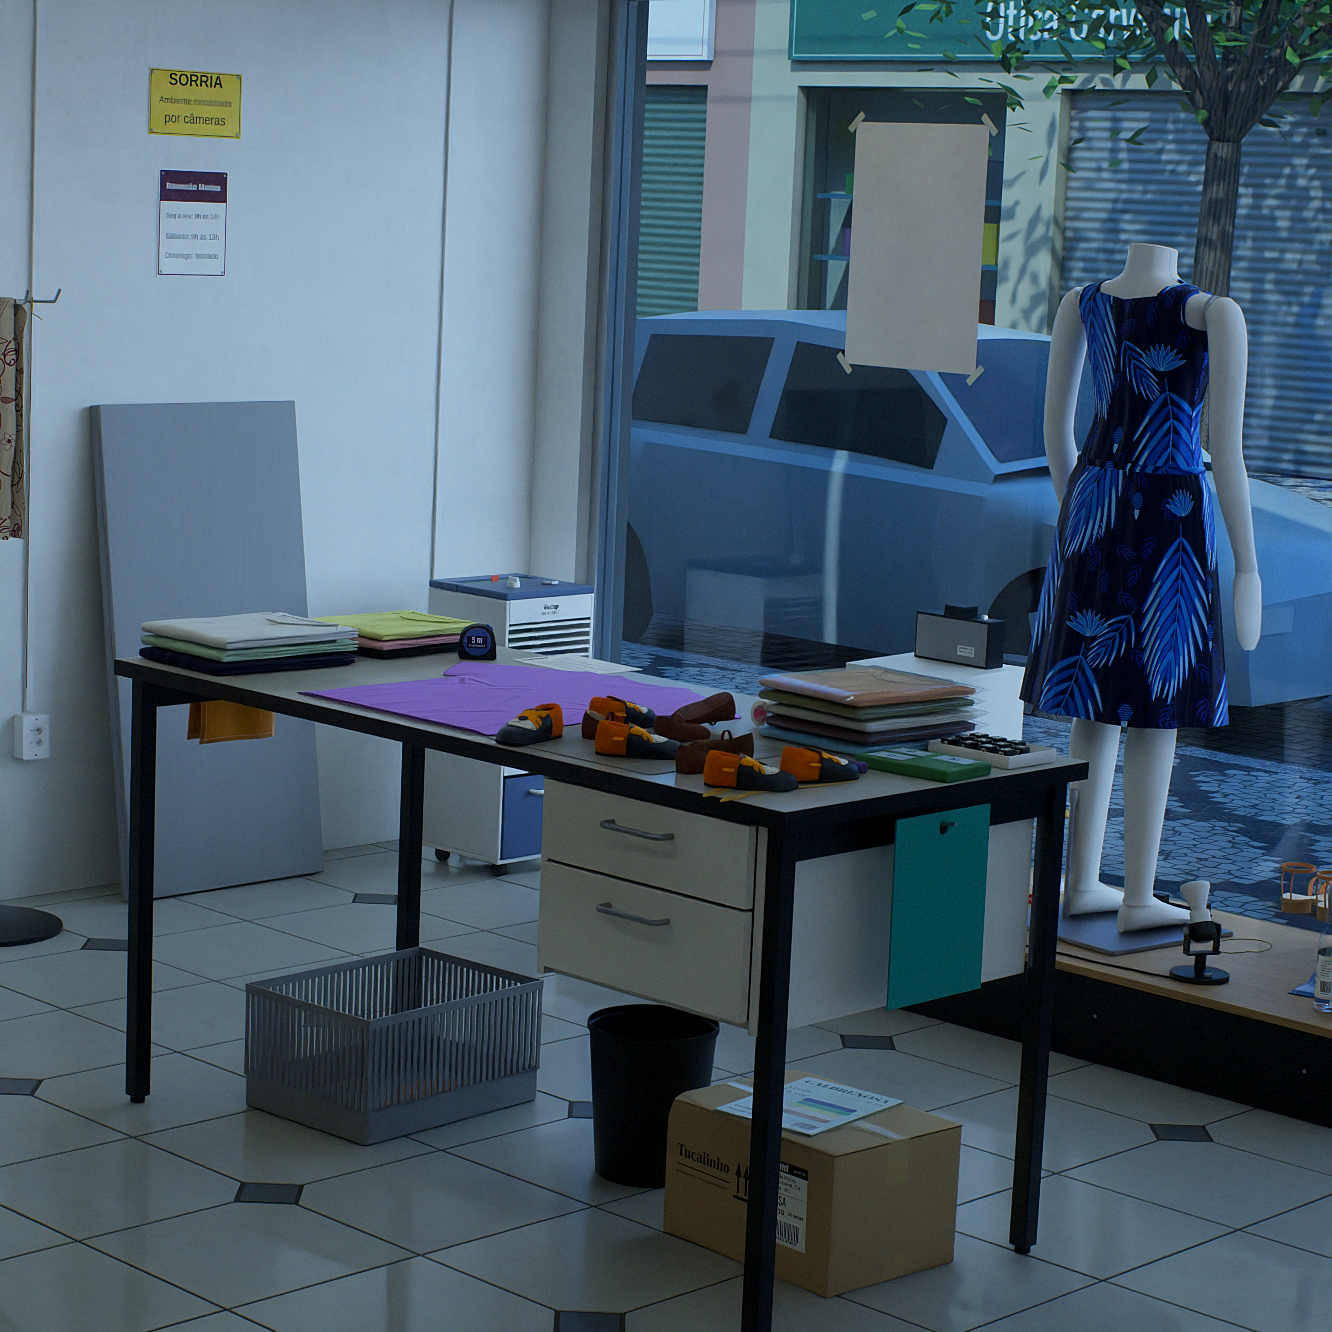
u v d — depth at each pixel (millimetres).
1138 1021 6266
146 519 7393
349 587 7991
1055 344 6668
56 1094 5814
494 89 8114
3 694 7262
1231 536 6394
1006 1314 4877
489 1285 4904
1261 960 6466
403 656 5826
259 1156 5502
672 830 4686
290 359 7746
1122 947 6477
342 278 7831
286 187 7661
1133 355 6437
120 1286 4821
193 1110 5755
